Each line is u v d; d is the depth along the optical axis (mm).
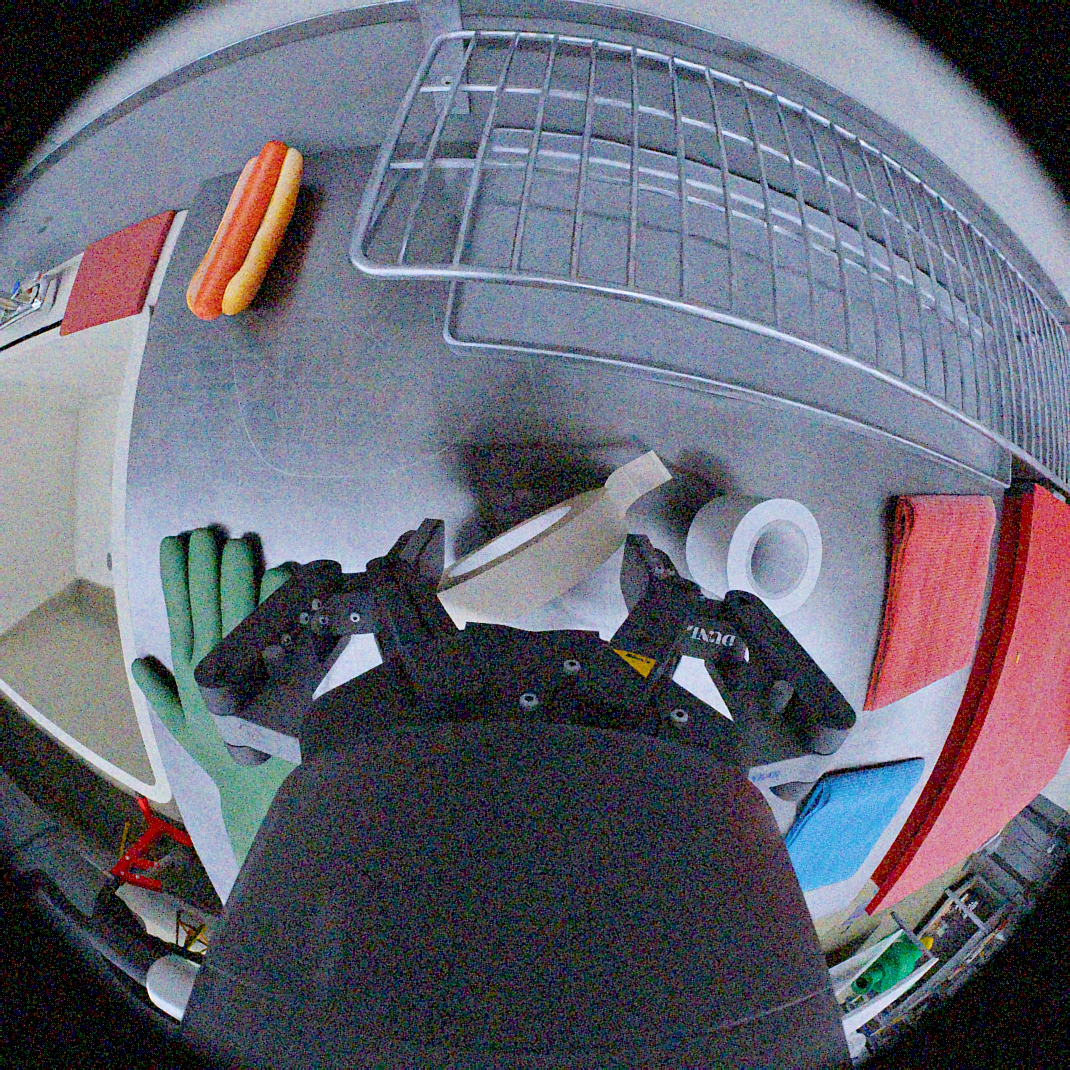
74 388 413
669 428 225
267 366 211
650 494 228
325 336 211
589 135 113
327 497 220
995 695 242
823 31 59
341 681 231
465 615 145
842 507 235
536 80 143
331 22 82
